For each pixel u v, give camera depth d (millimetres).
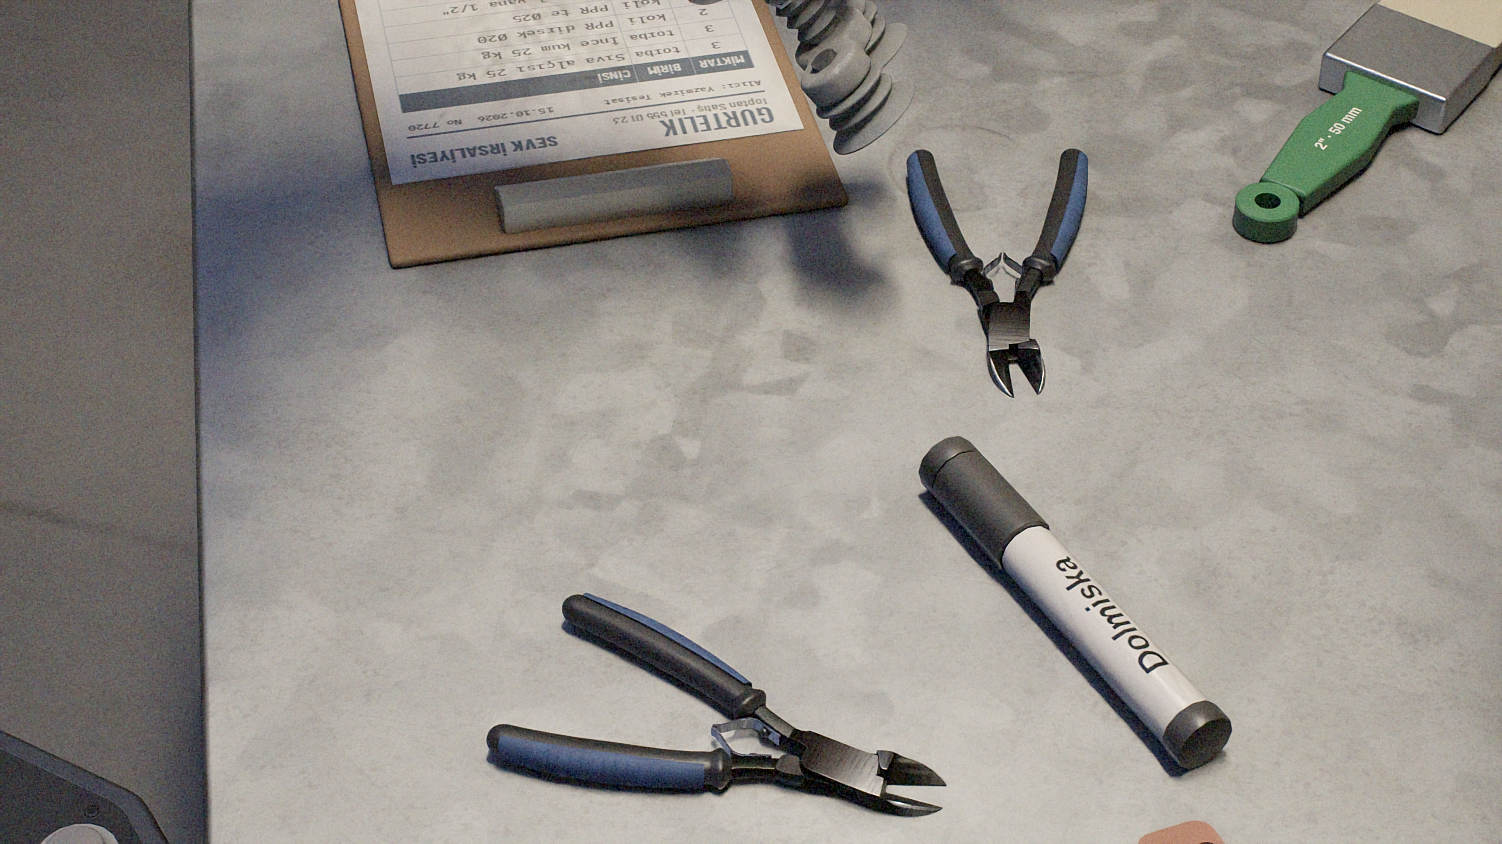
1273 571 782
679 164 911
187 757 1845
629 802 716
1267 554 787
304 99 966
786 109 952
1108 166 933
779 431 829
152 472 2066
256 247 900
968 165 934
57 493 2048
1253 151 940
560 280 886
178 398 2132
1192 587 777
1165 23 1002
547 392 843
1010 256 895
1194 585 777
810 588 777
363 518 800
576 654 757
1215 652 757
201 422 834
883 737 733
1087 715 739
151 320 2206
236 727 737
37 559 1993
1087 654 744
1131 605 771
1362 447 823
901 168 933
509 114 950
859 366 852
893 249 898
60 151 2387
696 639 762
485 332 865
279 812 714
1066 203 901
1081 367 852
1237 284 883
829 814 713
